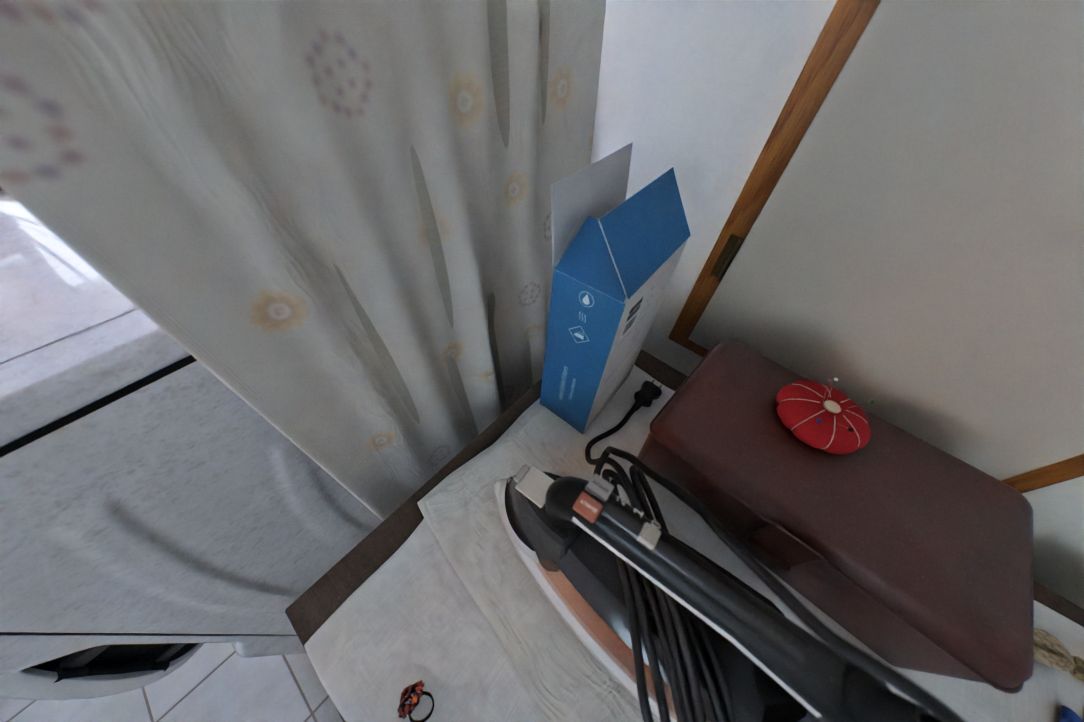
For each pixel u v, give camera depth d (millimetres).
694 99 404
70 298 290
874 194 324
